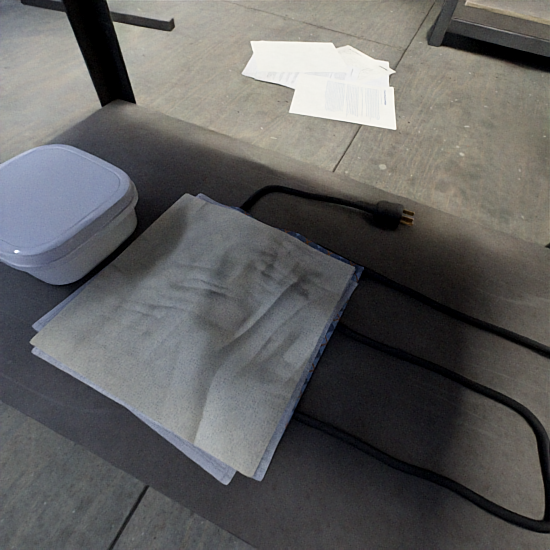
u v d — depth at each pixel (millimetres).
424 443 303
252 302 362
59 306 347
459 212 710
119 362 317
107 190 355
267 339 343
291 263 395
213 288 364
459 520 272
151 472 272
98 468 397
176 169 485
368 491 278
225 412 296
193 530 372
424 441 304
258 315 356
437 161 809
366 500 274
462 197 740
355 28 1250
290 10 1299
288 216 450
